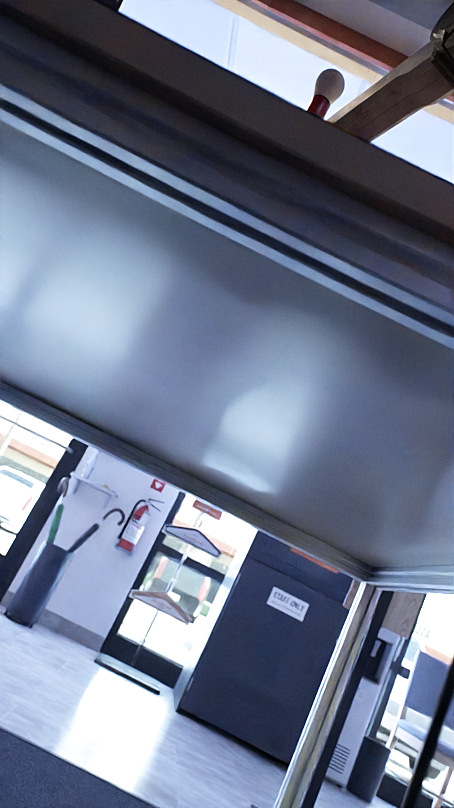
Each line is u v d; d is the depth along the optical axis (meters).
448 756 3.900
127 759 2.341
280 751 3.663
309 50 1.523
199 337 0.678
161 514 4.621
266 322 0.572
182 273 0.560
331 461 0.872
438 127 3.000
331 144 0.366
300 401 0.715
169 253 0.537
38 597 4.015
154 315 0.679
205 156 0.376
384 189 0.364
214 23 3.042
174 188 0.386
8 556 4.535
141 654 4.448
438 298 0.364
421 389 0.555
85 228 0.567
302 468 0.975
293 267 0.394
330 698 1.426
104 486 4.480
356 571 1.484
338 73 0.676
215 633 3.767
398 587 1.352
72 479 4.617
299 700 3.731
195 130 0.370
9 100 0.373
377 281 0.367
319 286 0.477
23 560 4.512
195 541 4.387
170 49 0.367
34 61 0.371
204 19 3.048
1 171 0.543
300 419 0.771
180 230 0.495
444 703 0.270
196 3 2.991
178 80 0.364
